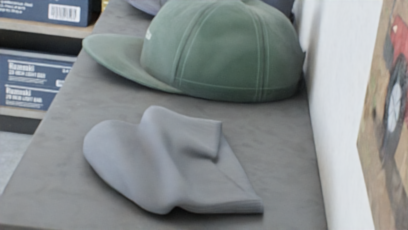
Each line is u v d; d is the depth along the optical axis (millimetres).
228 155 881
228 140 923
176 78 1021
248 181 834
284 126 974
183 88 1021
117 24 1241
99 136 841
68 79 1031
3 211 743
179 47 1016
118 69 1033
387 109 572
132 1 1288
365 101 659
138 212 765
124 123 905
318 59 1003
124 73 1029
